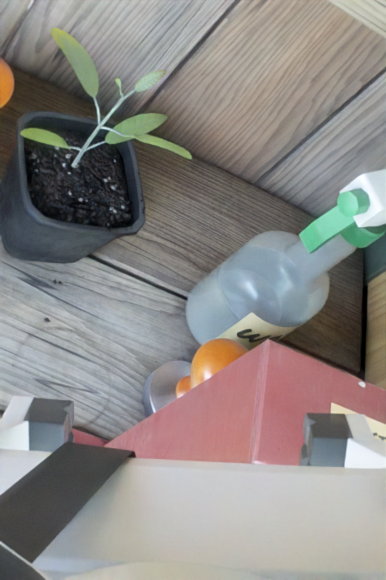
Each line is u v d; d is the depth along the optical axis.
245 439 0.409
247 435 0.409
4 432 0.192
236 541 0.139
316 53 0.659
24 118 0.584
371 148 0.738
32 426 0.199
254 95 0.704
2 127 0.668
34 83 0.704
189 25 0.651
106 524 0.142
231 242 0.746
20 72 0.701
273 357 0.425
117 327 0.650
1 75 0.586
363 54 0.653
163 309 0.680
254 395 0.418
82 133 0.621
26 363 0.598
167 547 0.136
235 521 0.145
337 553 0.137
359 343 0.779
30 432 0.200
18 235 0.597
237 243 0.750
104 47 0.679
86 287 0.650
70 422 0.211
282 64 0.673
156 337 0.665
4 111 0.676
